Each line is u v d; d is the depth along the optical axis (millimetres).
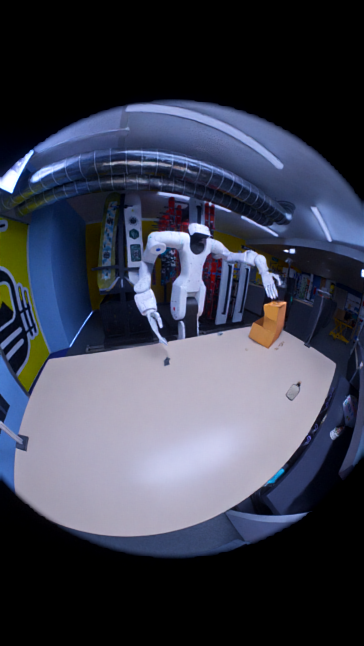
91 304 3404
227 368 578
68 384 431
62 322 1670
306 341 2059
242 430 307
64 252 1594
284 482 144
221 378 523
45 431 221
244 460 217
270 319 668
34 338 1221
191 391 466
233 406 394
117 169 532
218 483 171
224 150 450
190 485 175
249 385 475
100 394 422
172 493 155
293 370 517
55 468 130
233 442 276
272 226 2169
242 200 1003
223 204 1226
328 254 1566
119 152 366
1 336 591
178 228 1991
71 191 625
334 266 1996
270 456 203
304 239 1955
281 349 702
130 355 653
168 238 612
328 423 264
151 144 438
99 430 296
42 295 1309
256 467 187
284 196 873
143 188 931
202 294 873
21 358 891
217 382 504
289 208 1022
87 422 309
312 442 238
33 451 134
